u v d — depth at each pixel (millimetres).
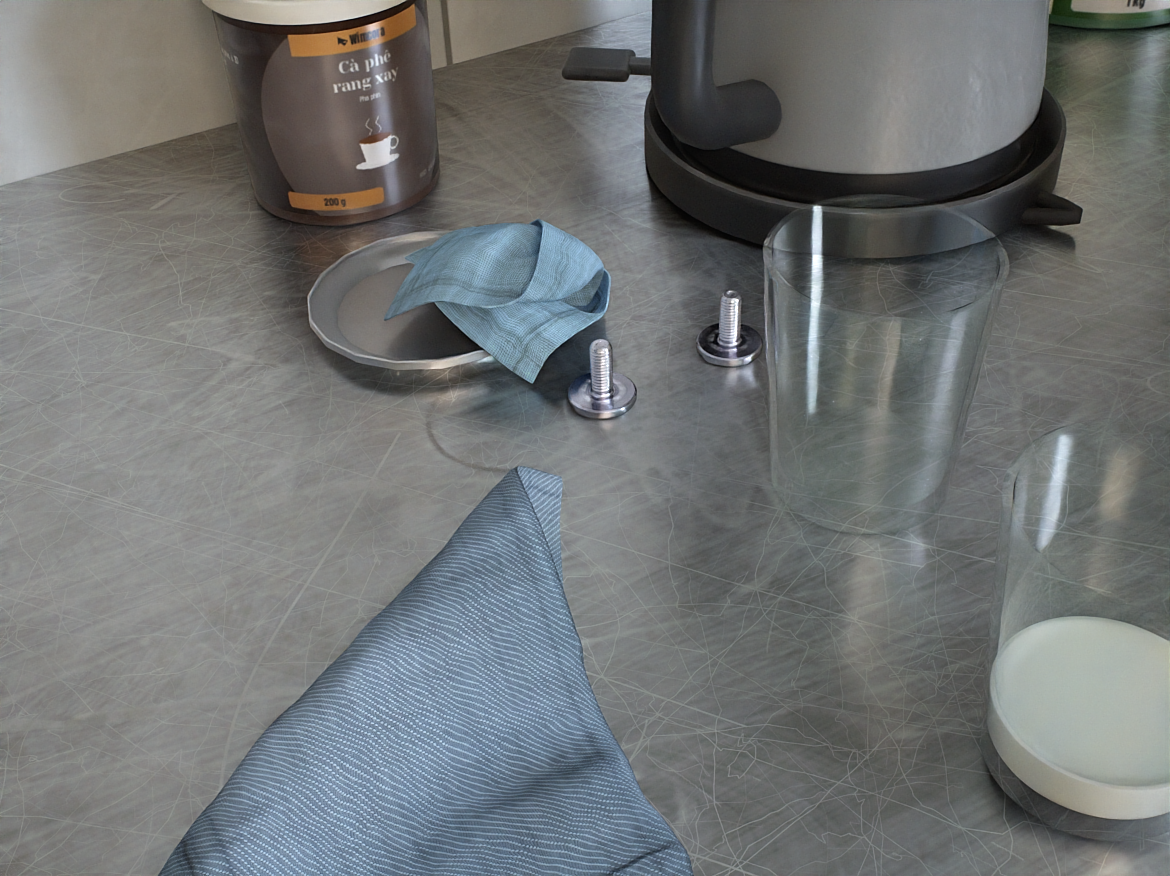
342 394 512
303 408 506
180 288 569
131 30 637
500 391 510
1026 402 497
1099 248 573
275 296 563
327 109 568
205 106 674
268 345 537
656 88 509
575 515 458
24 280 577
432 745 373
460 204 615
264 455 486
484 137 663
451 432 493
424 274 528
